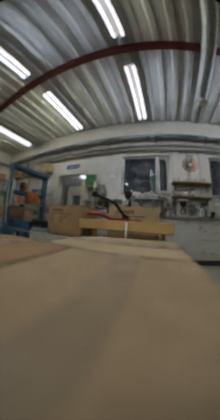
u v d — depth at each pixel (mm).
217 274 1621
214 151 2497
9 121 2872
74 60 1367
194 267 205
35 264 184
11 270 144
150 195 2571
